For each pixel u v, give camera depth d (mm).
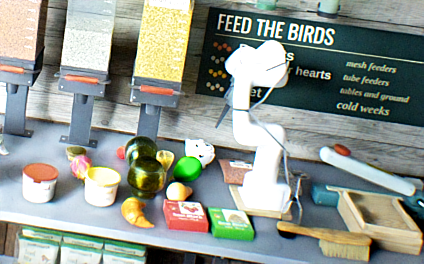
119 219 1979
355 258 1920
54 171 2057
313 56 2426
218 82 2492
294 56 2434
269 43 2168
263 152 2109
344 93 2446
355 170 2186
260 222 2060
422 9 2350
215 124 2543
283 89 2469
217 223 1957
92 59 2214
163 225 1975
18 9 2201
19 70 2189
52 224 1937
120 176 2254
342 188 2241
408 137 2467
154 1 2136
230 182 2302
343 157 2188
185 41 2162
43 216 1946
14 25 2216
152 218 2007
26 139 2458
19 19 2209
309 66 2437
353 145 2500
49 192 2020
